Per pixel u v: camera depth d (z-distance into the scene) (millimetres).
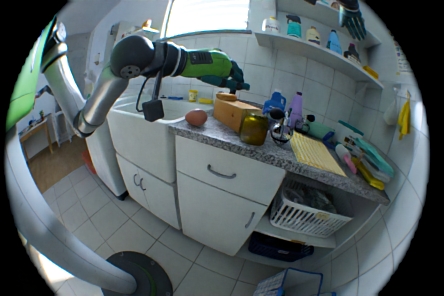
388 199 170
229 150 387
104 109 205
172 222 855
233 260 770
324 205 557
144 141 566
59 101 159
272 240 740
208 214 604
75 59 1217
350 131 481
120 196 994
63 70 125
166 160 557
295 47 474
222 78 231
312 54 462
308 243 466
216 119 567
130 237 773
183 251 791
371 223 240
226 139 390
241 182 446
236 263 749
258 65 706
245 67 745
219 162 449
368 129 420
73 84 183
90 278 141
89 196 946
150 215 1005
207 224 651
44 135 1108
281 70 662
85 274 129
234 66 229
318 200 591
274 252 647
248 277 648
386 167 183
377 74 226
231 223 566
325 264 411
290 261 654
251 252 755
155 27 797
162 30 800
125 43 105
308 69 580
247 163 407
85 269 139
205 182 516
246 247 797
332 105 600
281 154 354
